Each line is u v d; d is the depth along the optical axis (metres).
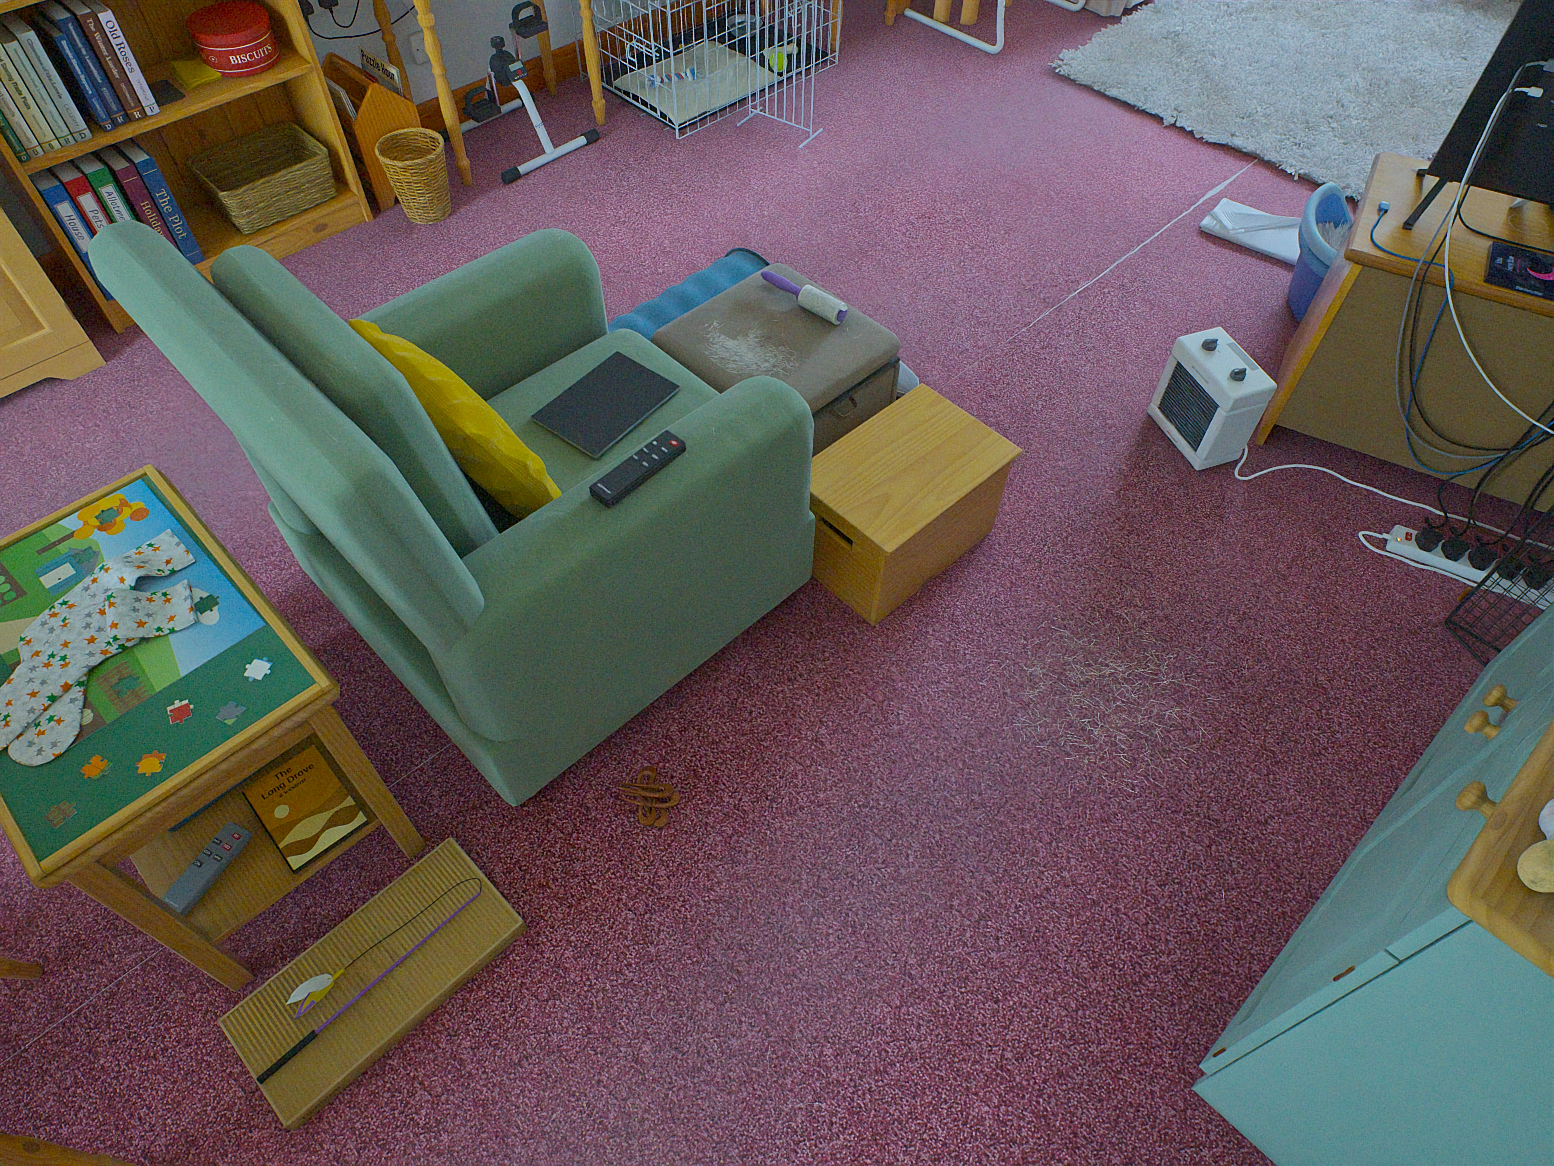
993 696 2.056
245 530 2.299
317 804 1.703
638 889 1.807
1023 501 2.377
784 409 1.703
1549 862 0.919
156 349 2.669
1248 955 1.748
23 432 2.479
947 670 2.092
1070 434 2.513
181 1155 1.549
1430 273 2.025
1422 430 2.273
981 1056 1.646
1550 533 2.334
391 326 1.809
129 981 1.703
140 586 1.496
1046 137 3.352
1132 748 1.987
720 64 3.556
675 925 1.769
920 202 3.116
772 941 1.754
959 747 1.985
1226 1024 1.680
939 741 1.992
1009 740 1.995
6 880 1.805
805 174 3.204
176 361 1.327
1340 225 2.786
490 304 1.882
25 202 2.539
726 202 3.106
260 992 1.660
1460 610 2.198
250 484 2.384
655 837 1.866
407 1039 1.653
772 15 3.862
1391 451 2.345
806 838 1.868
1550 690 1.321
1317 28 3.787
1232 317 2.795
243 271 1.384
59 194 2.427
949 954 1.744
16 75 2.252
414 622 1.388
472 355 1.898
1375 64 3.614
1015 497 2.384
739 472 1.662
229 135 2.867
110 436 2.474
